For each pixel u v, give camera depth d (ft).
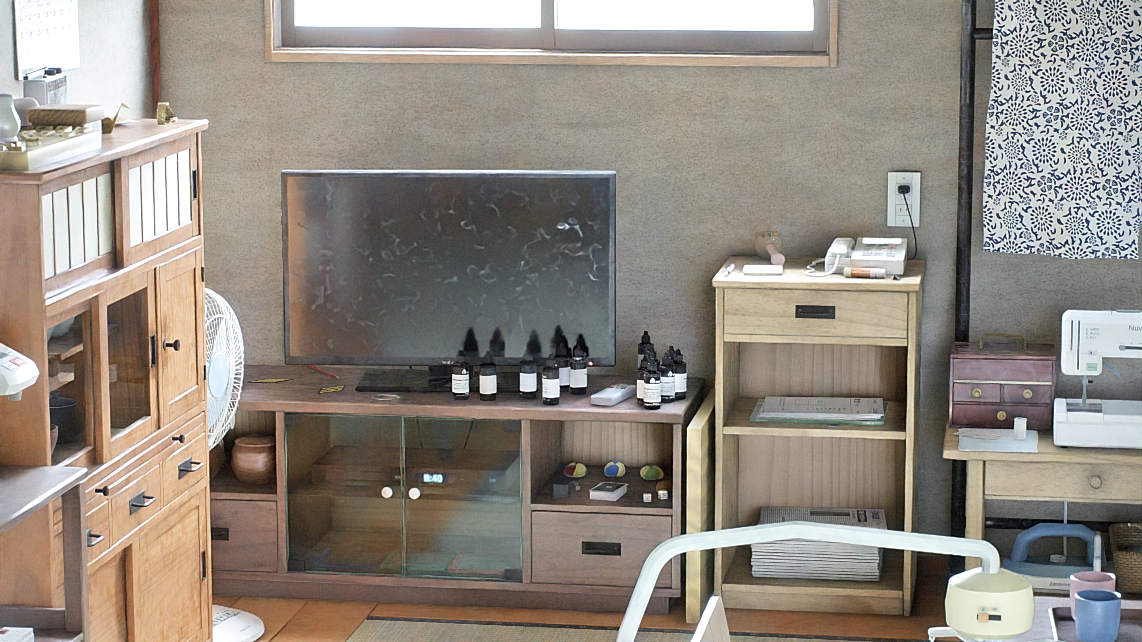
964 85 19.638
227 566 19.794
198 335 17.581
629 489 19.773
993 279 20.105
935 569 20.487
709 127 20.265
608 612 19.512
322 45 20.809
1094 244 19.593
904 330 19.049
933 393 20.313
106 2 19.772
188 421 17.452
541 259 19.833
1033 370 19.182
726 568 19.868
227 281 21.062
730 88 20.193
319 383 20.139
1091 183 19.517
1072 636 13.801
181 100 20.890
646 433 20.460
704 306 20.488
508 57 20.376
